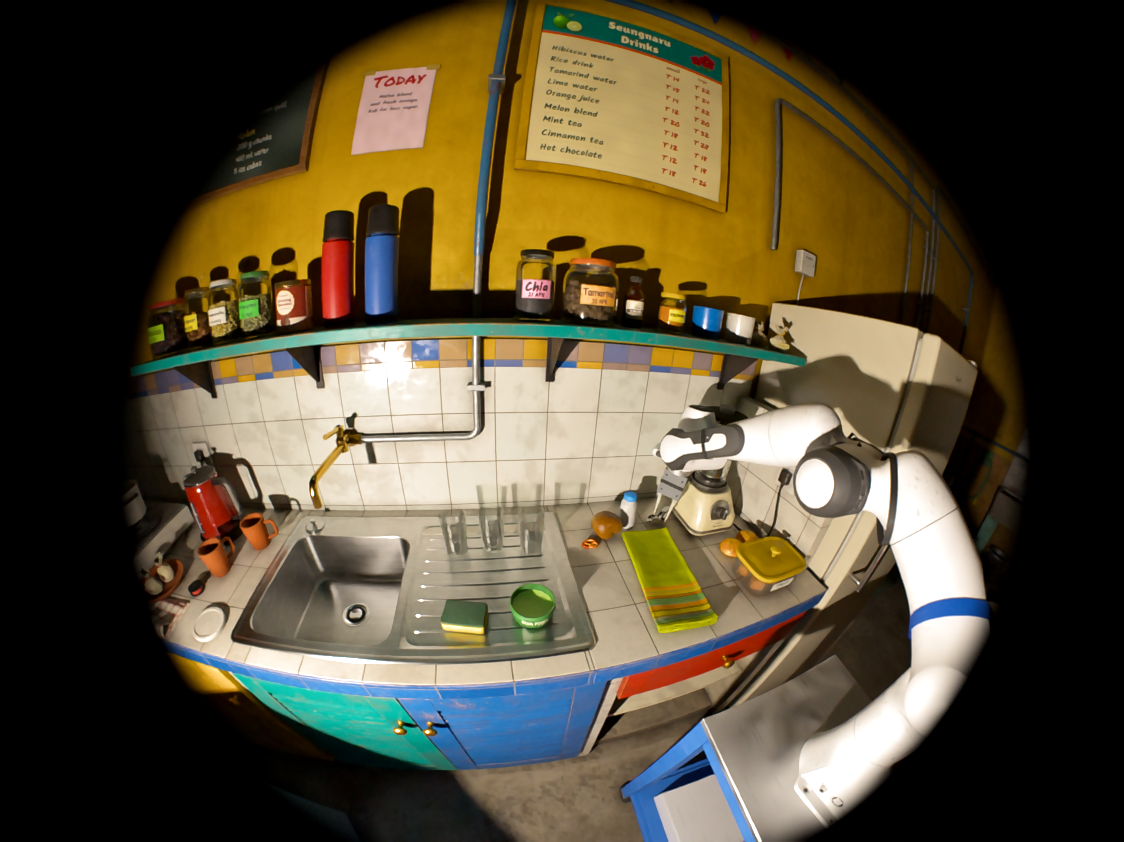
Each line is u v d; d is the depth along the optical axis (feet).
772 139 2.267
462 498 3.225
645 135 2.102
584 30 1.484
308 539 2.499
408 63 1.388
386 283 1.872
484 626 1.969
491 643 1.925
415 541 2.721
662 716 3.415
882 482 1.000
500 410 2.943
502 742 2.214
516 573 2.563
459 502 3.236
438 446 2.940
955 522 0.689
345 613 2.383
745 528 3.276
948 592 0.619
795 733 1.214
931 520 0.759
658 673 2.058
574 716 2.135
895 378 1.801
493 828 2.065
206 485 1.867
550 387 2.962
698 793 1.957
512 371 2.820
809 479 1.219
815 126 2.159
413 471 2.979
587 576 2.583
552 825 2.181
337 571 2.698
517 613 2.022
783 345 2.625
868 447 1.243
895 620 4.514
